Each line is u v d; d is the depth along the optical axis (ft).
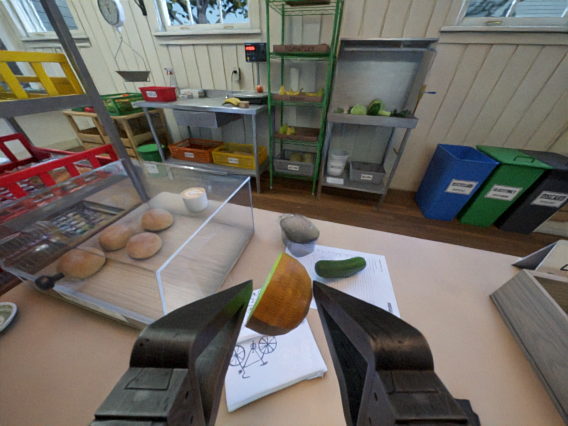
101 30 7.507
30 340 1.243
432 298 1.542
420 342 0.204
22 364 1.140
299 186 8.058
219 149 8.276
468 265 1.817
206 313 0.258
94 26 7.488
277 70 6.736
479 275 1.728
